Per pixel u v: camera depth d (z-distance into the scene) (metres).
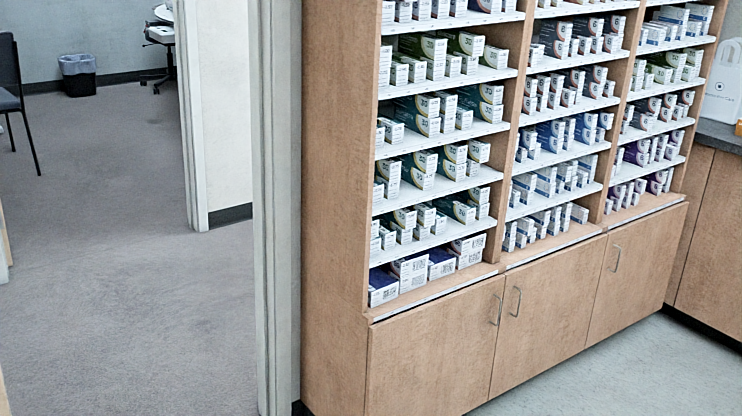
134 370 2.714
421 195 1.980
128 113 5.463
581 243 2.505
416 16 1.771
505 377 2.508
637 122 2.612
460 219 2.190
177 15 3.310
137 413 2.503
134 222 3.823
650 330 3.124
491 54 2.017
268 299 2.251
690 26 2.600
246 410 2.544
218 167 3.689
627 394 2.723
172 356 2.802
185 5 3.252
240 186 3.815
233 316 3.070
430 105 1.906
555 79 2.198
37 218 3.812
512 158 2.154
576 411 2.622
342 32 1.772
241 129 3.689
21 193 4.083
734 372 2.880
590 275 2.609
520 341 2.480
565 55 2.166
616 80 2.391
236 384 2.668
